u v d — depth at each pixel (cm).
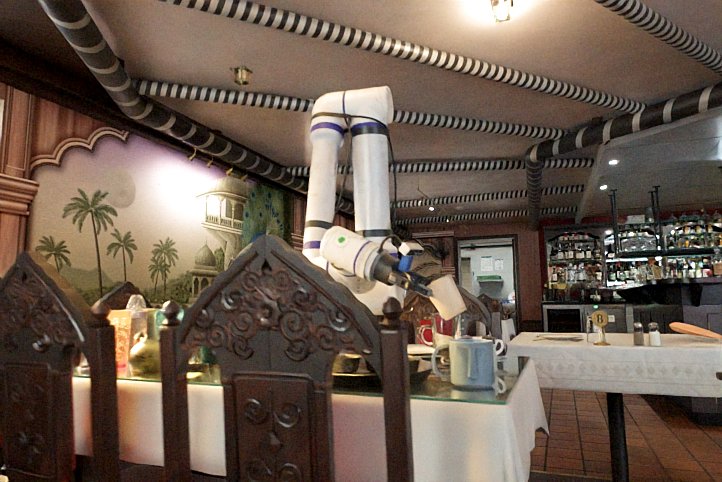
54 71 285.4
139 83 298.3
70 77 294.8
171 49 268.9
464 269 1621.1
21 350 96.5
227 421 79.8
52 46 264.5
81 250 309.0
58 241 295.1
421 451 85.5
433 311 183.2
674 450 301.1
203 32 252.5
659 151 462.2
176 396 83.1
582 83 316.4
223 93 313.2
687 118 354.3
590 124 389.7
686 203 711.1
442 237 907.5
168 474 83.1
